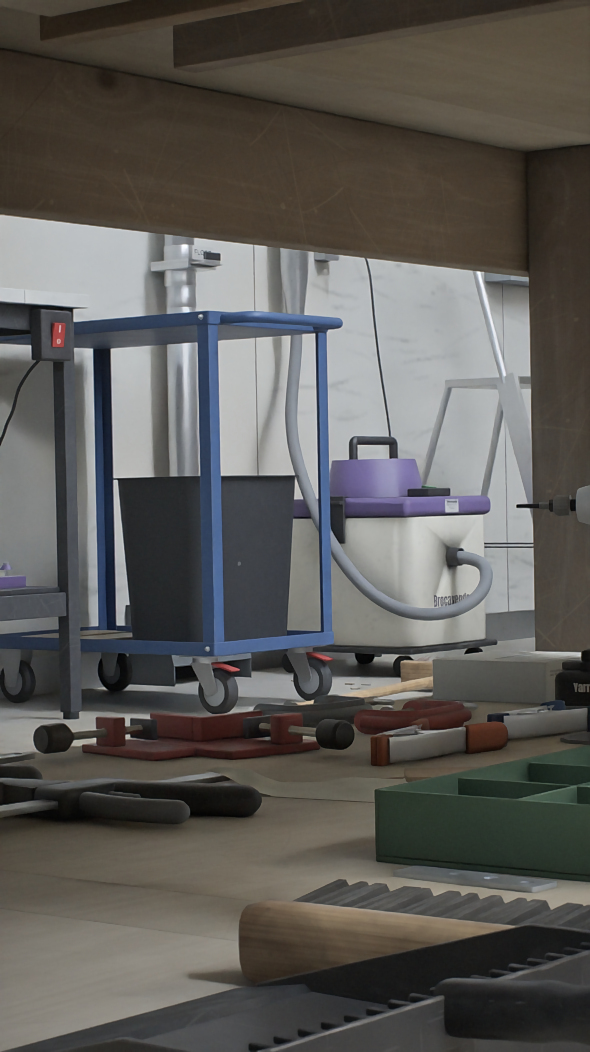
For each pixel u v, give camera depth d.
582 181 2.589
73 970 1.097
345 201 2.361
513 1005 0.789
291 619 5.908
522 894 1.279
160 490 4.912
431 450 6.367
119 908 1.260
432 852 1.377
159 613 4.942
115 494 5.649
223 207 2.205
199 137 2.177
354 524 5.774
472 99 1.461
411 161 2.455
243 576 4.975
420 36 1.256
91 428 5.582
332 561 5.820
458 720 2.159
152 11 1.160
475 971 0.960
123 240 5.678
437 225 2.494
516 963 0.947
